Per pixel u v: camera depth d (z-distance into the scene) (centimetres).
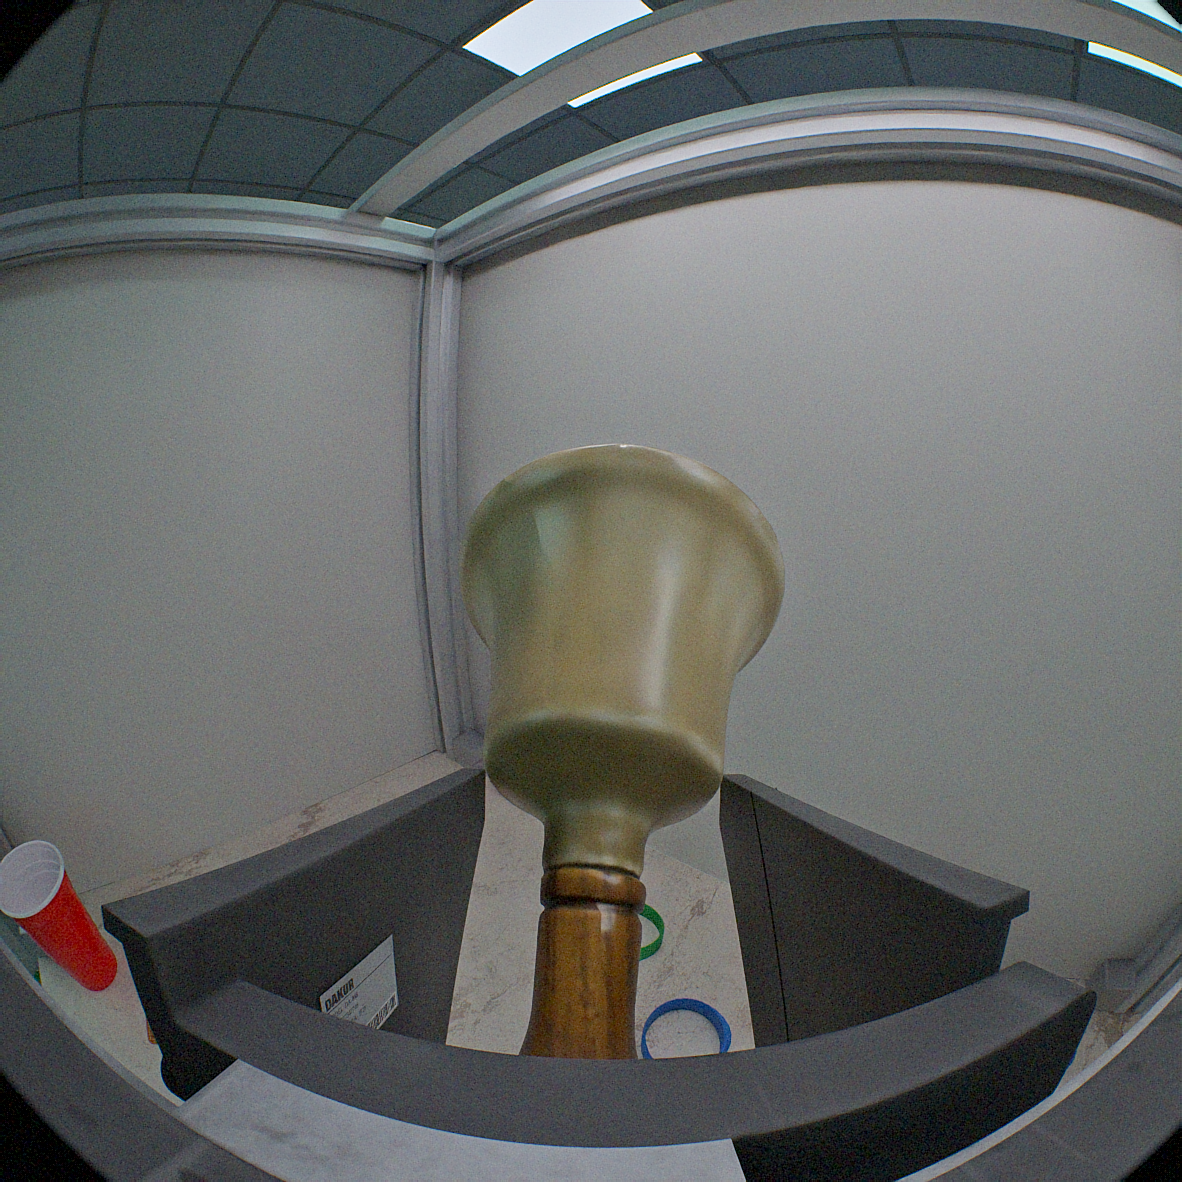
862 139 19.1
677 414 34.9
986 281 19.9
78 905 15.0
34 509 19.6
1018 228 17.3
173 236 22.3
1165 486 15.2
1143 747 17.2
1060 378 18.6
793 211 25.9
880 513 27.6
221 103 70.0
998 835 24.5
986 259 19.4
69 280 16.6
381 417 47.2
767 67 93.8
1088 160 11.1
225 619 37.0
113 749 27.1
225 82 60.8
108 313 21.3
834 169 23.2
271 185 137.9
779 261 27.6
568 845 6.8
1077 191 13.4
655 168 27.0
